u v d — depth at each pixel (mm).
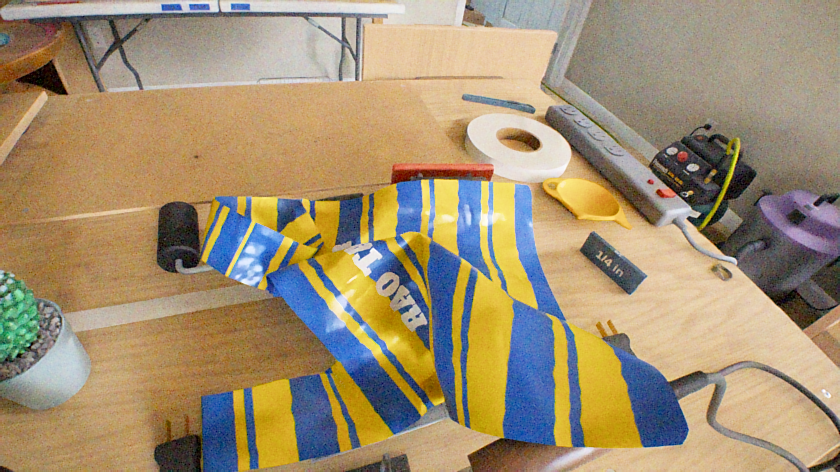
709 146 1746
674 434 174
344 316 302
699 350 370
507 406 208
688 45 2052
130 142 498
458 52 758
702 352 369
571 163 596
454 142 598
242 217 316
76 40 1785
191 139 517
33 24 1315
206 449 245
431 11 2390
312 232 388
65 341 252
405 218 399
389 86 705
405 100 671
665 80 2223
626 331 378
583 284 417
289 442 244
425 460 275
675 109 2192
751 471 289
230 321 336
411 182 406
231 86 651
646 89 2357
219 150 506
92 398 274
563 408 202
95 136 500
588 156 597
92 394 276
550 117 670
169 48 2090
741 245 1551
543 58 824
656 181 531
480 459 200
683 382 214
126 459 250
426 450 280
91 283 345
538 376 215
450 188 412
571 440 190
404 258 310
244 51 2230
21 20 1328
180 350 311
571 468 195
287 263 332
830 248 1316
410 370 316
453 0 2379
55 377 249
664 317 396
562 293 404
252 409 250
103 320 319
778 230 1388
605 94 2678
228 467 240
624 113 2548
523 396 209
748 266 1525
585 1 2618
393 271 312
